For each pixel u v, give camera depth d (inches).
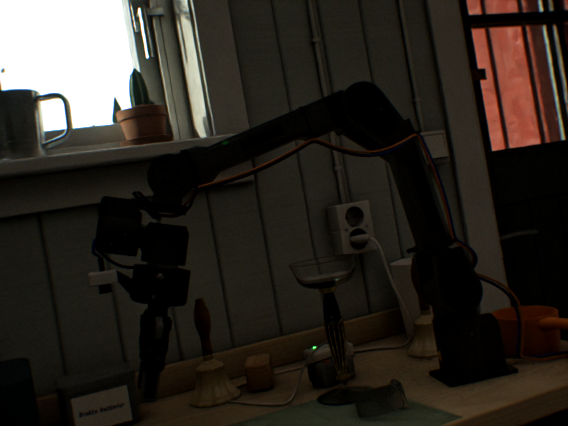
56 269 41.90
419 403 32.96
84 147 46.88
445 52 54.05
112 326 42.99
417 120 53.15
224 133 46.30
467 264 35.11
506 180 62.90
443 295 34.87
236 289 46.38
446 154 51.92
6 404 31.36
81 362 42.11
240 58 47.64
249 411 36.83
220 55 46.57
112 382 37.85
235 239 46.59
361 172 50.84
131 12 49.68
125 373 38.17
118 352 43.02
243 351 45.61
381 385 37.46
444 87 53.78
